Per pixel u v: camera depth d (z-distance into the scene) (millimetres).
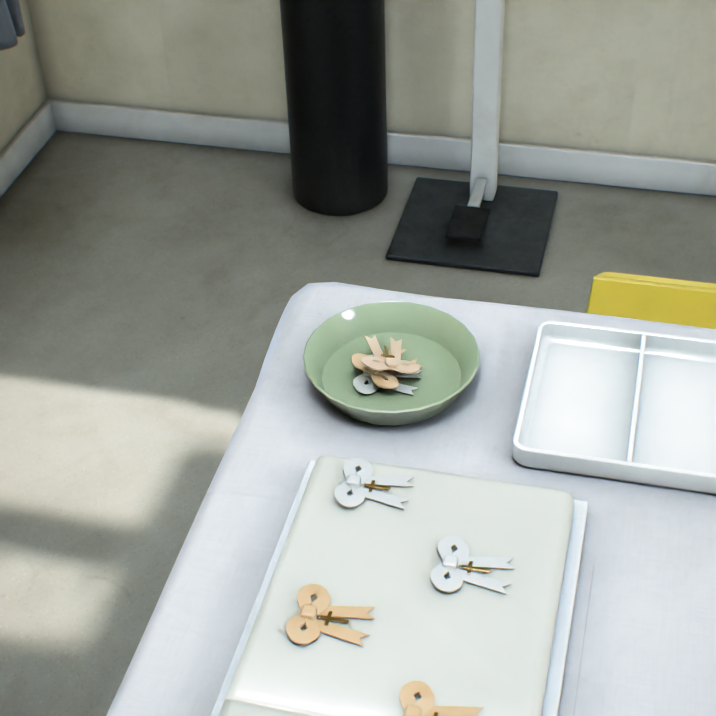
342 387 1112
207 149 2912
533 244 2562
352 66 2476
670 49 2537
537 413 1079
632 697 864
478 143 2608
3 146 2791
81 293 2502
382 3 2465
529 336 1165
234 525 996
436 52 2660
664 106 2615
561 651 880
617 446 1045
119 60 2854
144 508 2050
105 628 1867
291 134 2633
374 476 981
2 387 2291
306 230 2647
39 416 2228
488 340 1162
